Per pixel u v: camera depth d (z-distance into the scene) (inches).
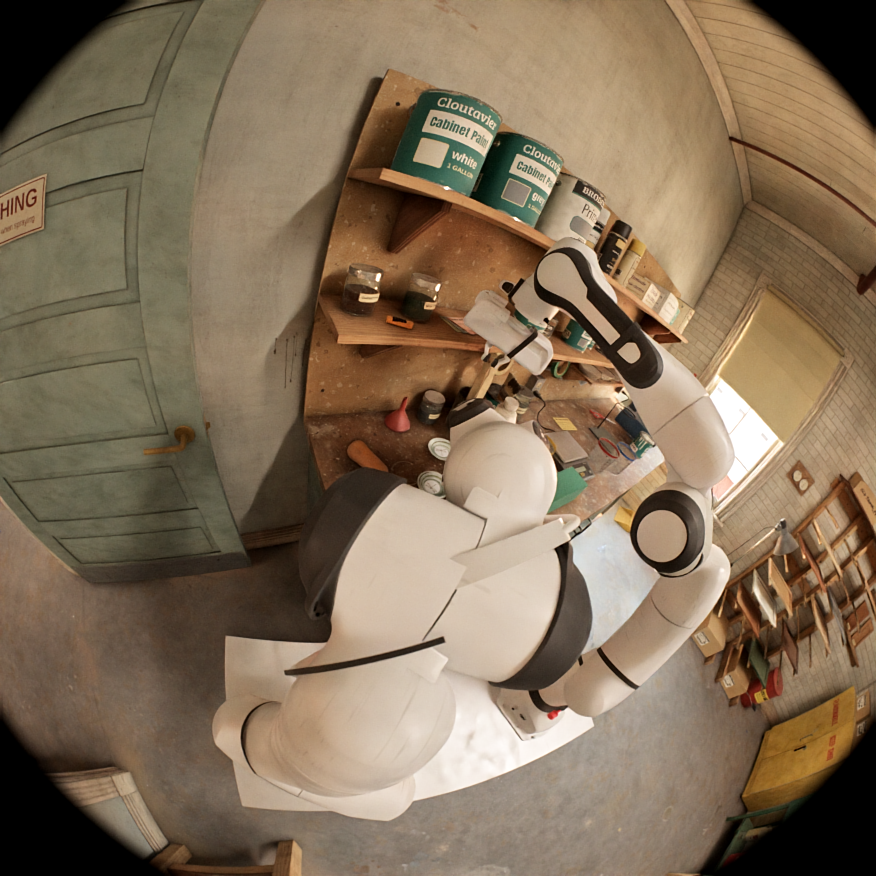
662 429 13.18
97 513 21.44
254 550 50.31
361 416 38.46
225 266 20.16
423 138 14.33
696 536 10.07
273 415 34.34
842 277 23.59
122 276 11.99
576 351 40.75
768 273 48.87
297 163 17.00
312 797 4.93
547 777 28.46
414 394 41.56
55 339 9.88
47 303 7.88
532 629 5.61
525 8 8.34
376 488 7.23
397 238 23.47
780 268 44.35
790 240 37.27
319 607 6.31
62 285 8.35
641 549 12.09
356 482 7.31
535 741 17.93
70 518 18.48
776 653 37.68
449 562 6.16
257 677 16.58
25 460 10.75
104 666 17.18
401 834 16.12
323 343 29.40
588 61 14.43
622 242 29.18
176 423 22.59
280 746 4.28
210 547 37.67
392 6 7.26
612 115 21.36
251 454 36.49
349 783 3.23
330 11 6.23
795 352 46.11
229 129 11.74
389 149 18.20
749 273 55.02
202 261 18.57
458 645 5.55
